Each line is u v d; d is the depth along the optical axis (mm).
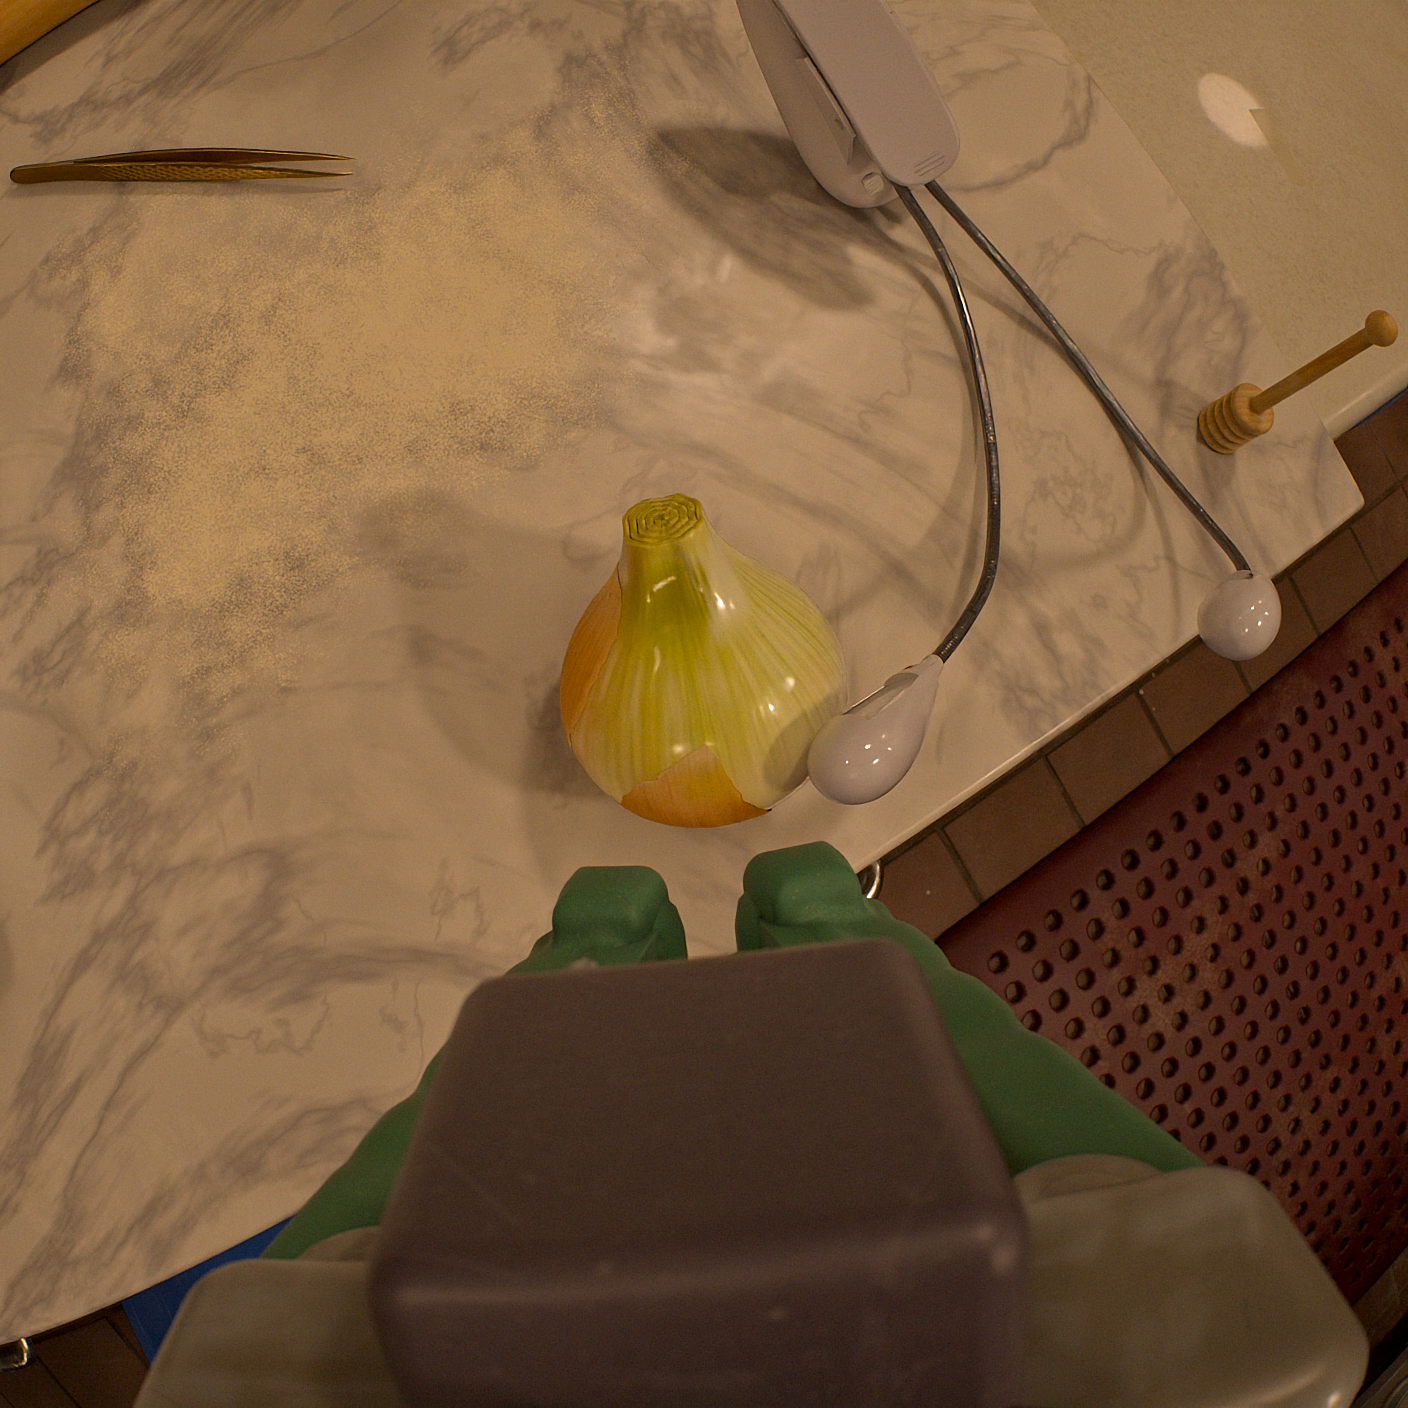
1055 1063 125
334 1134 326
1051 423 415
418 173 382
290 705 345
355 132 380
